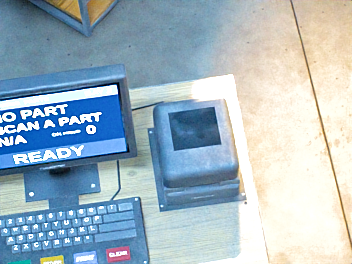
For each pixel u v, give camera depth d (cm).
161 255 236.9
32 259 234.7
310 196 346.2
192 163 230.4
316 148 355.3
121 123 217.3
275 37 379.2
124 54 377.4
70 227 238.2
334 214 342.5
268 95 366.7
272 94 366.8
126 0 389.8
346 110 362.6
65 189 245.3
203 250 237.2
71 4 381.9
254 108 364.1
